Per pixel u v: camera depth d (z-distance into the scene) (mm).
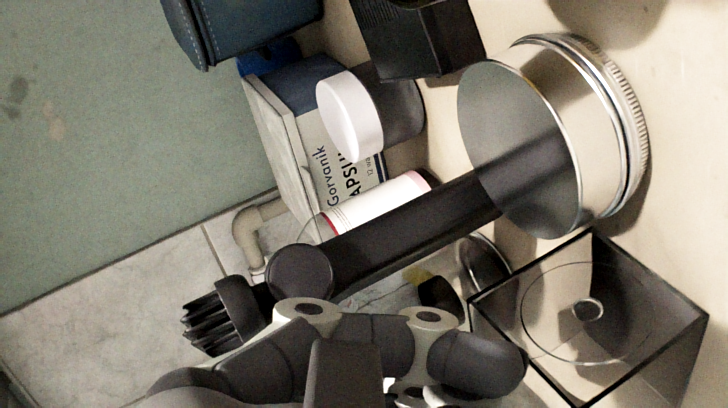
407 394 213
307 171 484
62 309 679
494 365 188
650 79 214
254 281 751
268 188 749
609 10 218
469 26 306
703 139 202
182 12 443
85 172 641
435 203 310
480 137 275
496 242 400
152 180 679
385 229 302
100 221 670
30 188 619
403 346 198
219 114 684
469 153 292
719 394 244
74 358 710
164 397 131
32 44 564
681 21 188
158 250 706
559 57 231
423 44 306
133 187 672
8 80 566
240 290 265
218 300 266
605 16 221
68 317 686
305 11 494
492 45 303
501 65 233
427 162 449
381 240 300
